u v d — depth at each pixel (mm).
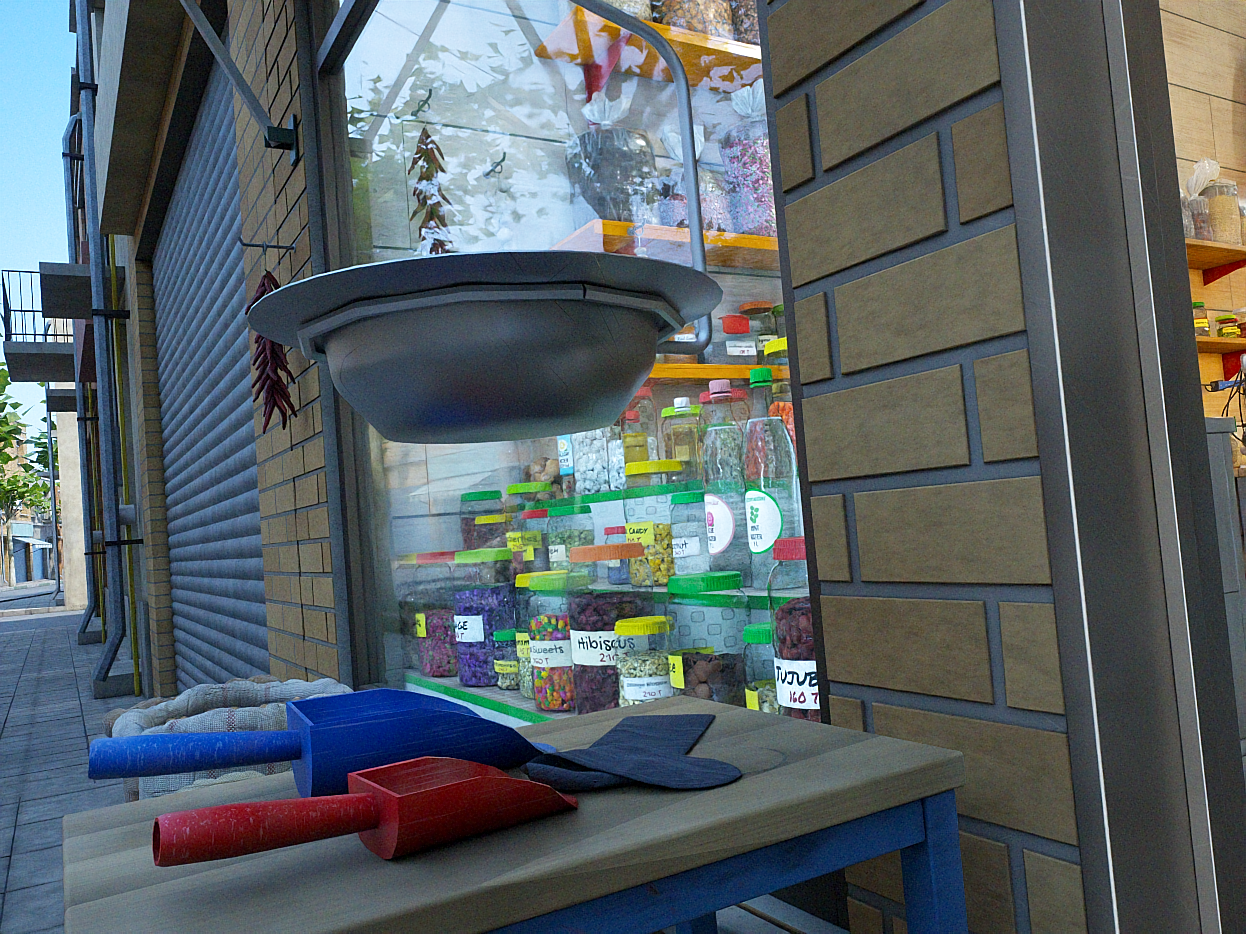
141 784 1413
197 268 4167
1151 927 548
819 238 713
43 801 3700
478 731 571
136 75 3932
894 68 642
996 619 597
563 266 450
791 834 488
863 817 522
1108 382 569
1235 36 4434
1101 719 540
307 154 2070
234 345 3440
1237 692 1042
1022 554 575
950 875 548
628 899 446
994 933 606
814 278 720
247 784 614
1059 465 550
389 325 476
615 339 499
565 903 423
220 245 3629
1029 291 562
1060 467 550
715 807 486
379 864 442
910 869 556
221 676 4103
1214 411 4090
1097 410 562
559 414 504
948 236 615
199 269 4161
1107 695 545
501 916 407
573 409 507
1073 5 582
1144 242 581
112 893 432
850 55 681
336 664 2021
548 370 484
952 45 601
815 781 518
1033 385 563
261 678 1957
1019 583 578
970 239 597
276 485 2469
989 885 607
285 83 2174
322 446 2043
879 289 663
